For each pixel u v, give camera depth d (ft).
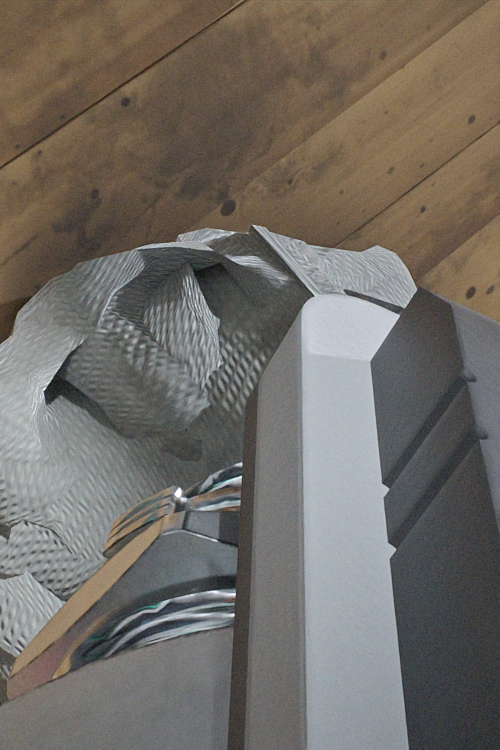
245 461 0.215
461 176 0.664
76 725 0.197
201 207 0.568
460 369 0.179
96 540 0.497
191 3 0.513
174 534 0.221
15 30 0.474
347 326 0.224
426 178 0.649
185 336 0.503
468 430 0.168
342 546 0.173
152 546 0.223
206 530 0.221
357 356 0.217
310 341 0.213
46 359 0.494
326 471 0.185
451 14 0.602
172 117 0.535
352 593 0.166
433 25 0.598
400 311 0.546
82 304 0.505
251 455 0.212
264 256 0.534
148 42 0.510
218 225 0.580
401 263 0.596
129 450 0.494
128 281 0.512
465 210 0.679
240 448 0.489
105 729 0.193
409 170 0.638
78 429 0.504
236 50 0.538
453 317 0.189
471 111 0.643
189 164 0.552
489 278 0.722
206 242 0.546
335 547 0.172
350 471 0.188
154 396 0.489
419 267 0.680
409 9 0.585
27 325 0.507
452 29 0.607
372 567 0.172
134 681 0.198
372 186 0.627
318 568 0.166
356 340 0.221
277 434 0.203
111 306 0.513
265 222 0.596
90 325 0.501
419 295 0.207
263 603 0.175
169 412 0.488
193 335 0.502
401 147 0.626
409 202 0.650
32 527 0.499
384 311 0.235
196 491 0.273
